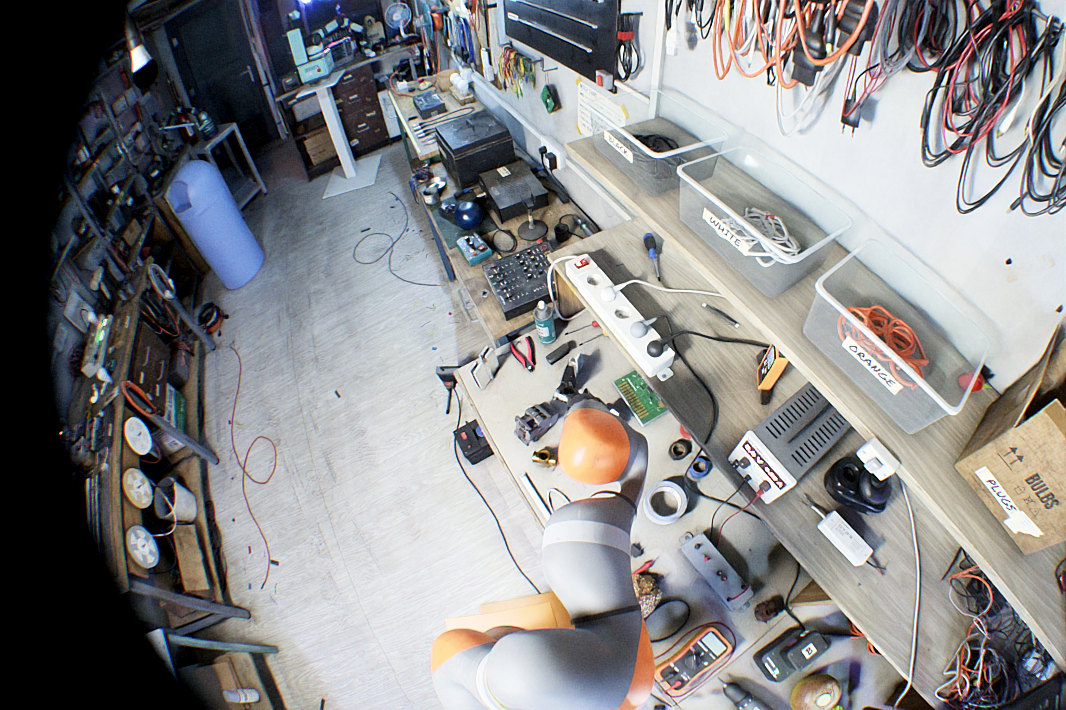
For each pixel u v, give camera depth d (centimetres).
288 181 325.3
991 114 41.5
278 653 102.1
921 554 69.7
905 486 80.4
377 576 141.7
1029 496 38.2
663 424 120.9
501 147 184.2
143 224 158.6
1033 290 48.0
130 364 102.1
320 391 196.1
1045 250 44.2
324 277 249.3
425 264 262.3
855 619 62.0
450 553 155.2
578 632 43.8
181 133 268.4
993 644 52.1
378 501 164.6
